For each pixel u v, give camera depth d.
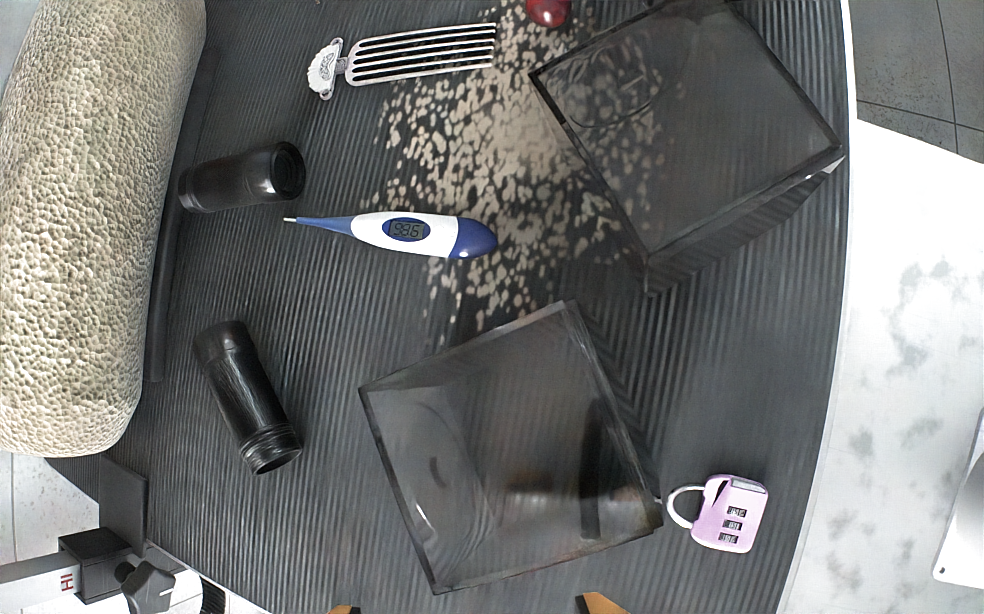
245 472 0.273
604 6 0.244
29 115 0.199
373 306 0.260
